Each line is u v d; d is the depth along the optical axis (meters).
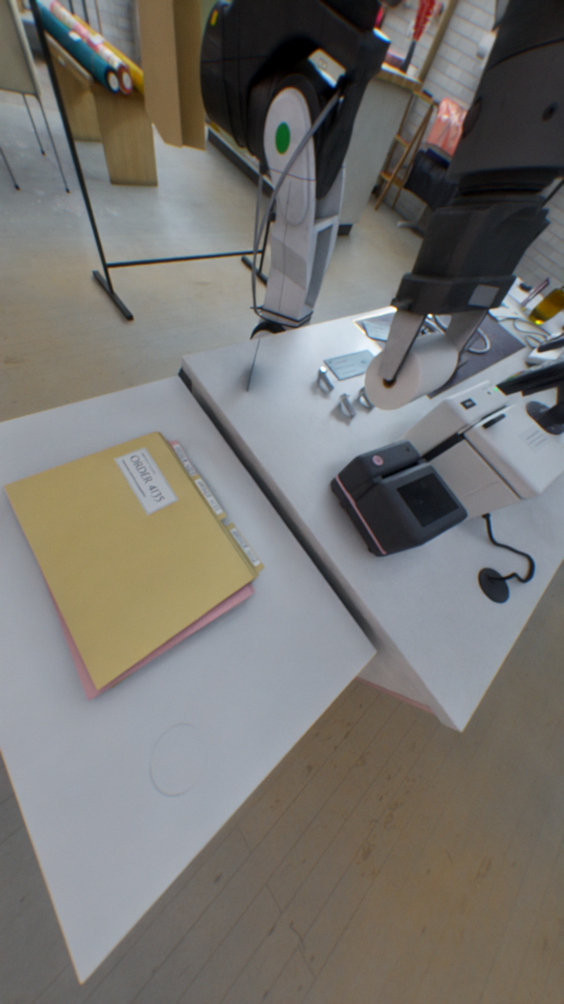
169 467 0.387
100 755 0.259
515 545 0.465
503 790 0.970
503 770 0.998
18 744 0.250
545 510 0.524
